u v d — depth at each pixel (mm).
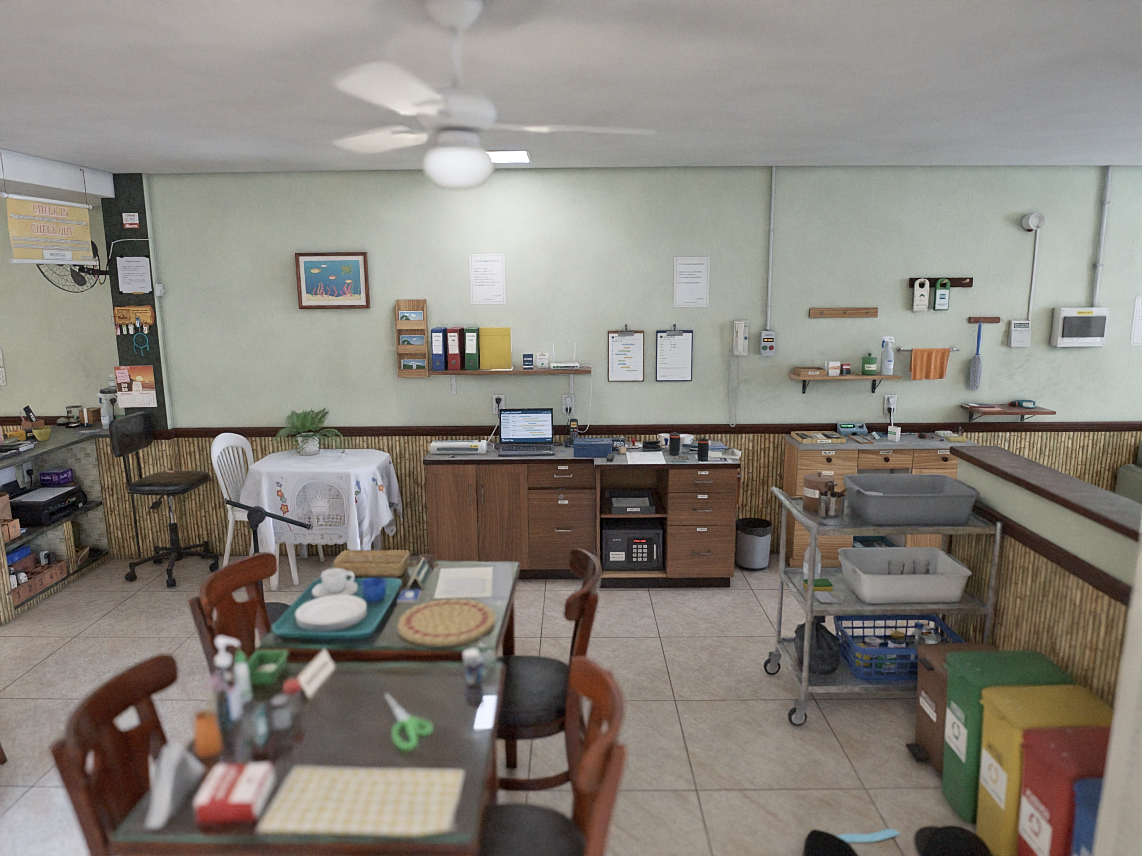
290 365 4889
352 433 4950
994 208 4664
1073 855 1963
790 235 4708
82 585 4636
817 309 4774
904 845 2459
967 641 3293
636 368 4856
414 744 1686
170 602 4386
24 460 4265
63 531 4609
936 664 2784
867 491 3313
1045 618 2738
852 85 2655
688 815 2616
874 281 4754
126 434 4609
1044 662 2538
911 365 4798
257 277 4787
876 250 4719
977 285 4752
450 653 2135
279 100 2804
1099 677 2448
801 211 4680
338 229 4727
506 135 3565
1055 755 2050
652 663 3658
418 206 4697
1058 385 4864
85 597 4458
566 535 4580
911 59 2331
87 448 4927
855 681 3161
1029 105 2964
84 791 1597
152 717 1892
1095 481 4976
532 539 4586
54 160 4075
